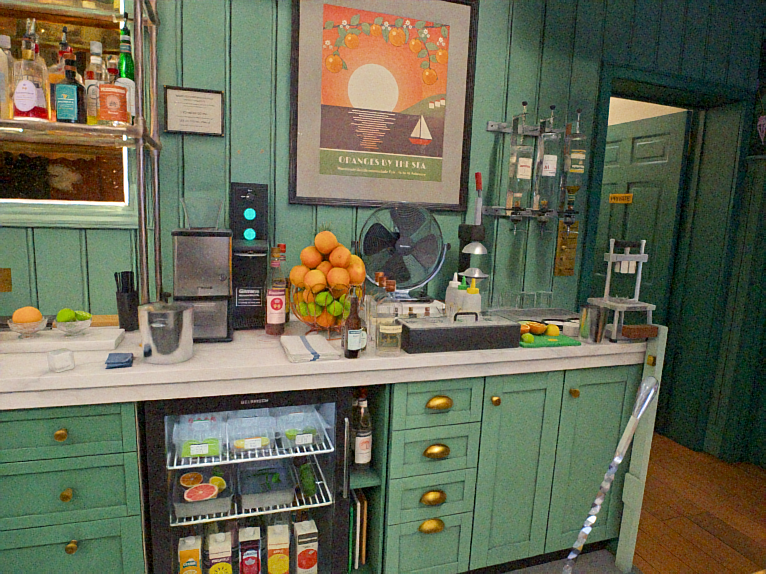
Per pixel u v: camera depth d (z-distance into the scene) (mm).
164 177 1841
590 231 2465
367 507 1784
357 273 1641
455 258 2279
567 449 1828
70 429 1286
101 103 1407
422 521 1677
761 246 2667
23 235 1726
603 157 2416
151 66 1699
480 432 1699
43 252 1755
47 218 1710
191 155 1857
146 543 1448
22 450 1251
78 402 1259
